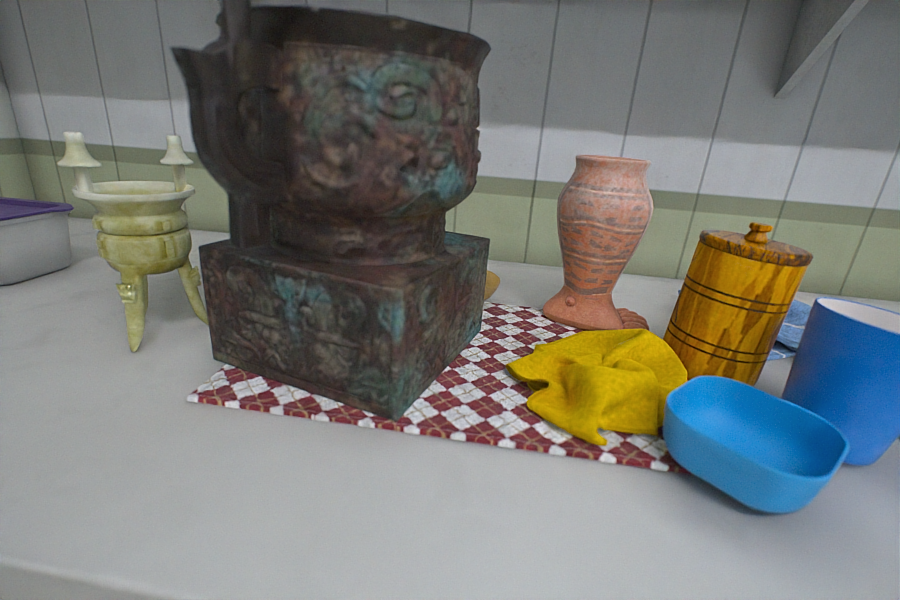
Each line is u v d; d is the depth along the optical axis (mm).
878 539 282
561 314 554
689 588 243
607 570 250
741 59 676
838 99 677
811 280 771
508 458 330
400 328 325
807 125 694
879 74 659
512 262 828
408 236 369
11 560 233
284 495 284
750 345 410
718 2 657
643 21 677
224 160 273
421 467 315
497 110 749
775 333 413
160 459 306
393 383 341
